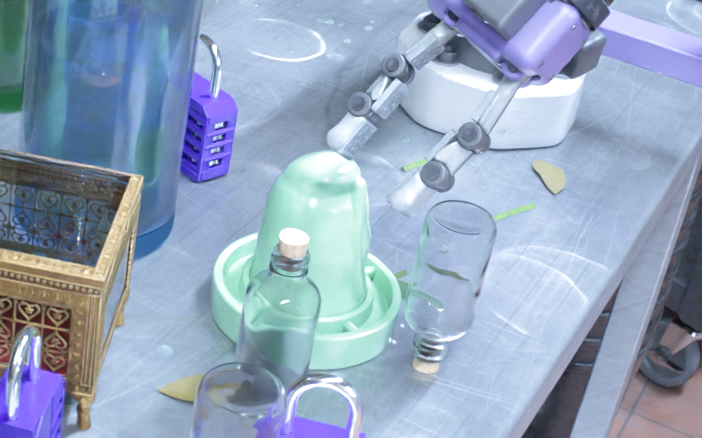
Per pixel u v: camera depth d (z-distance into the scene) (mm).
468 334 845
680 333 2241
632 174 1067
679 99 1206
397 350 817
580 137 1106
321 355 781
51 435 653
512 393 800
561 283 914
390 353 814
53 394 640
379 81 725
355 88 1108
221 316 799
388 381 790
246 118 1032
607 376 1563
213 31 1152
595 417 1588
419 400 780
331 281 791
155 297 818
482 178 1019
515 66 696
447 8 719
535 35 688
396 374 797
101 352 696
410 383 792
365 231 801
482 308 872
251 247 854
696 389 2315
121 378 747
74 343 678
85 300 666
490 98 702
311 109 1064
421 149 1040
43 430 631
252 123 1027
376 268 854
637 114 1163
